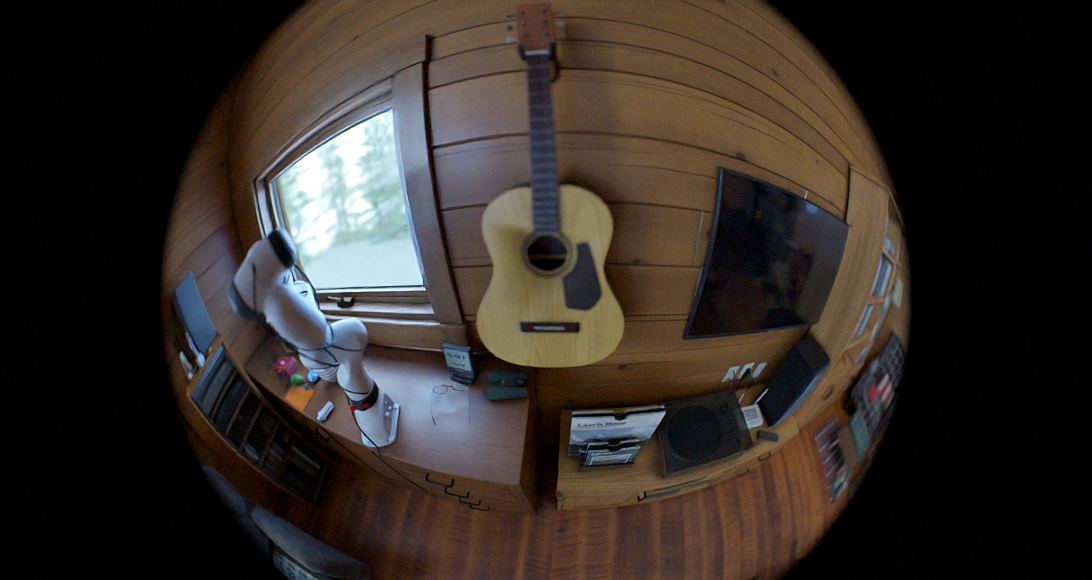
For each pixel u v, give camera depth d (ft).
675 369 3.168
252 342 2.943
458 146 1.875
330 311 3.167
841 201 1.230
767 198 1.497
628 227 2.177
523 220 1.739
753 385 3.421
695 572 1.542
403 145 1.799
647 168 1.850
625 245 2.277
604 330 2.143
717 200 1.656
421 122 1.683
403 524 3.009
